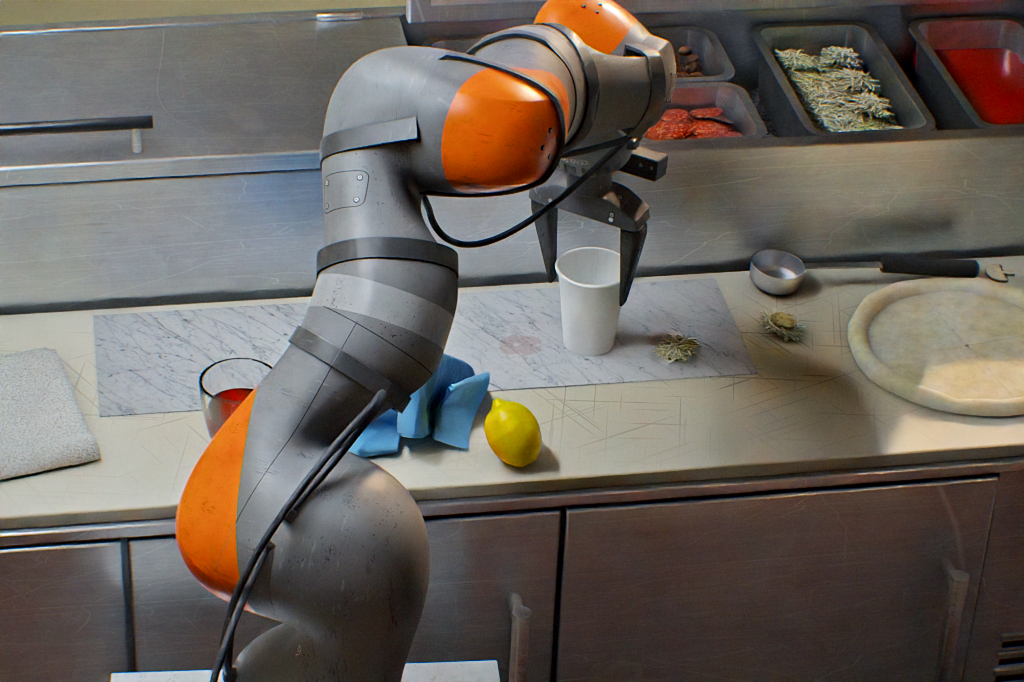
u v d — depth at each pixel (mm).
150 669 2876
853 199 3205
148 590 2813
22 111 3090
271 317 3085
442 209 3111
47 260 3054
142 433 2875
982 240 3274
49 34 3269
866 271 3231
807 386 3006
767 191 3177
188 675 2766
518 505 2836
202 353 3013
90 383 2955
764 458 2880
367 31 3305
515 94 2398
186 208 3048
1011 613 3098
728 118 3300
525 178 2422
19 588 2782
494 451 2833
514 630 2861
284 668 2419
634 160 2929
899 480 2912
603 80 2659
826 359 3056
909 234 3249
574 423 2924
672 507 2875
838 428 2935
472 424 2915
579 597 2924
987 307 3162
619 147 2760
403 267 2375
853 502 2917
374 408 2346
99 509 2753
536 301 3137
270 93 3150
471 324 3088
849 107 3319
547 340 3065
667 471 2856
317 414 2363
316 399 2360
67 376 2936
